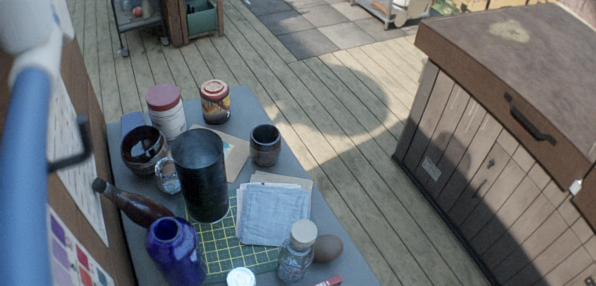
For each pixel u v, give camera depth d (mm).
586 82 1118
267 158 828
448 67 1367
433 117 1605
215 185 661
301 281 649
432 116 1610
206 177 631
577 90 1062
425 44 1461
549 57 1266
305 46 2964
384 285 1465
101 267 457
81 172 538
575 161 827
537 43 1369
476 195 1417
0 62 283
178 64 2763
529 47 1323
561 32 1545
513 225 1205
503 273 1278
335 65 2760
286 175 849
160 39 3054
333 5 3605
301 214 737
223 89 927
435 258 1544
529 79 1105
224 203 727
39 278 112
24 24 202
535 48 1322
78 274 338
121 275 564
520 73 1135
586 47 1432
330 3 3643
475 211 1438
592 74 1182
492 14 1592
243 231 721
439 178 1659
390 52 2937
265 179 827
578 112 947
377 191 1876
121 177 835
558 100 1004
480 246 1427
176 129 910
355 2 3694
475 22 1475
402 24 3144
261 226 725
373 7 3319
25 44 211
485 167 1335
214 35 3094
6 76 295
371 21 3361
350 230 1702
